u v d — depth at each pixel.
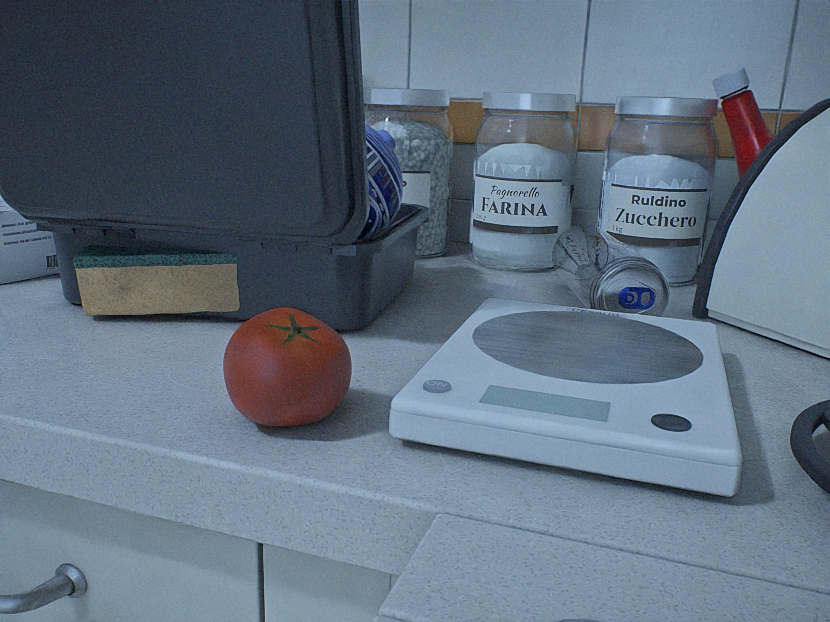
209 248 0.538
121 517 0.411
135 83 0.446
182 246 0.542
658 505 0.325
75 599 0.440
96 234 0.545
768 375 0.486
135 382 0.439
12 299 0.597
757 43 0.752
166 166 0.470
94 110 0.461
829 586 0.274
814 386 0.470
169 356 0.483
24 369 0.453
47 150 0.483
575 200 0.849
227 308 0.548
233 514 0.355
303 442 0.372
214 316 0.557
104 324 0.543
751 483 0.347
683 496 0.333
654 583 0.272
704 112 0.671
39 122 0.474
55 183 0.495
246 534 0.356
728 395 0.383
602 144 0.824
